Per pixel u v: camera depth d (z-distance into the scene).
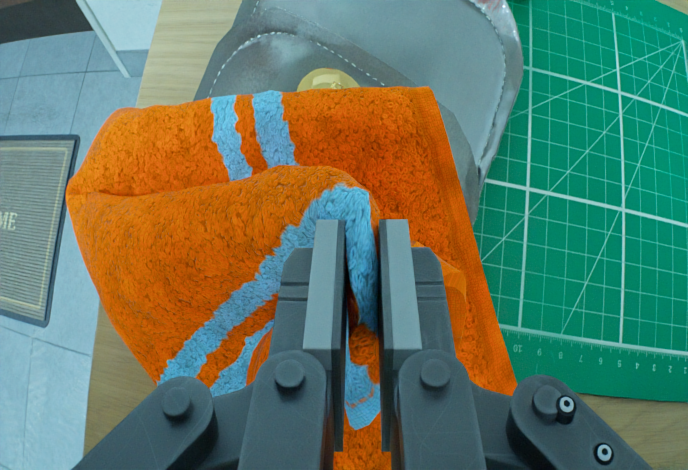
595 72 0.240
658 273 0.213
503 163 0.231
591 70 0.240
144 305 0.183
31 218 1.218
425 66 0.220
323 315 0.096
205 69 0.258
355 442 0.192
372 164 0.200
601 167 0.227
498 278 0.219
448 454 0.073
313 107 0.199
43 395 1.106
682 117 0.231
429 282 0.110
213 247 0.157
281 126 0.203
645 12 0.248
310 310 0.097
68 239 1.202
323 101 0.199
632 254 0.216
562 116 0.235
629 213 0.221
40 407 1.098
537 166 0.230
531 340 0.211
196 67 0.259
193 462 0.075
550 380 0.082
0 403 1.104
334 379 0.093
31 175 1.250
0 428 1.087
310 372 0.085
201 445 0.076
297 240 0.142
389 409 0.096
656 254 0.215
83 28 1.336
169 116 0.216
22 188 1.244
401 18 0.225
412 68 0.221
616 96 0.236
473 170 0.216
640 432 0.200
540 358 0.209
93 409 0.219
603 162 0.228
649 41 0.243
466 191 0.215
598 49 0.243
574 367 0.207
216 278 0.164
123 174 0.219
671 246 0.215
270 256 0.149
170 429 0.076
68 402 1.099
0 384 1.117
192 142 0.213
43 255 1.189
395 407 0.086
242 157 0.210
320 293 0.101
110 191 0.222
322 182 0.128
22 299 1.165
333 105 0.197
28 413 1.096
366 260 0.115
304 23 0.229
